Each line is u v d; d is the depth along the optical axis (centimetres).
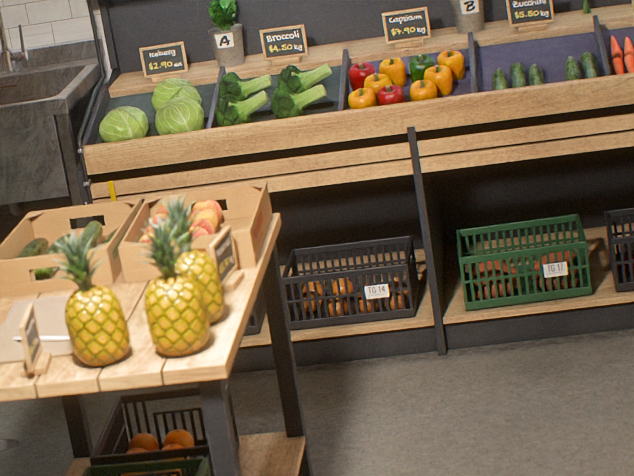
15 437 532.5
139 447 443.4
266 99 521.2
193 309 348.2
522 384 494.8
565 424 462.9
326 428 493.6
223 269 386.3
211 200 432.4
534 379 496.5
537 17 542.1
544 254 546.7
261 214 417.1
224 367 343.7
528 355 514.5
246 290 383.8
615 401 470.1
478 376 507.2
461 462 454.2
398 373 521.9
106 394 552.6
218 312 364.4
